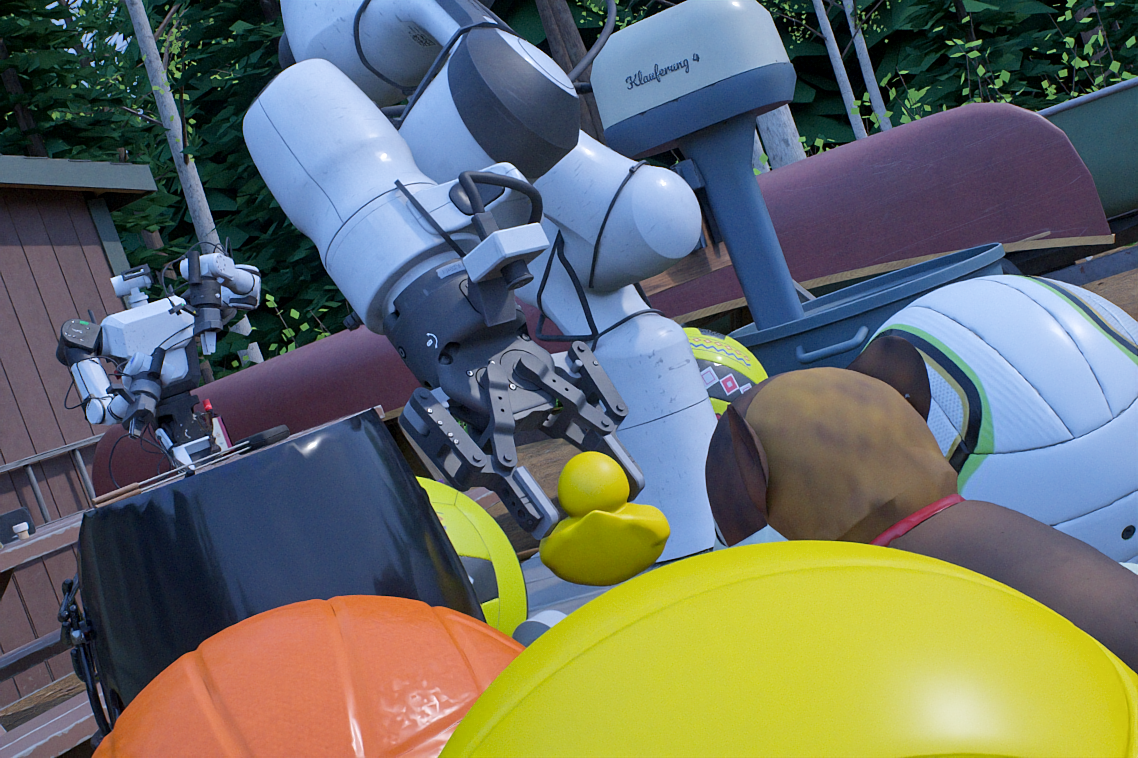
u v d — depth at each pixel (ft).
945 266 9.375
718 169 8.950
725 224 9.027
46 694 20.434
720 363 5.589
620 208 4.583
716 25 8.521
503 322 2.744
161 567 2.182
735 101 8.563
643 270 4.693
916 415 2.138
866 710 0.905
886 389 2.142
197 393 17.830
